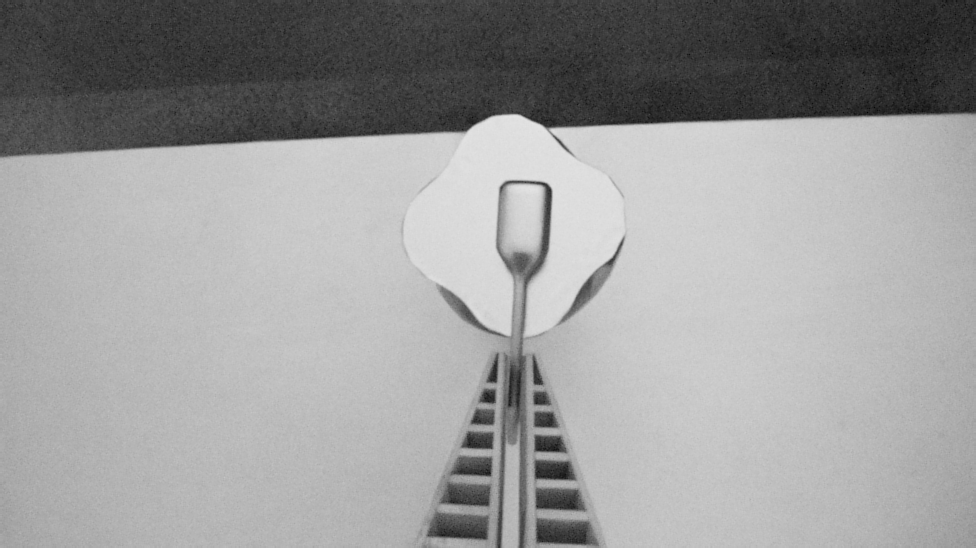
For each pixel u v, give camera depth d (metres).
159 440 0.363
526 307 0.171
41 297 0.377
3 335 0.376
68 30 0.931
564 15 0.897
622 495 0.342
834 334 0.341
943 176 0.345
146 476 0.362
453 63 0.954
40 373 0.372
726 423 0.341
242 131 1.049
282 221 0.370
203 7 0.902
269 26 0.921
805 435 0.338
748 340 0.345
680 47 0.923
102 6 0.904
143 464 0.363
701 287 0.349
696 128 0.357
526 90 0.981
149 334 0.370
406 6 0.895
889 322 0.340
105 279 0.375
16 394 0.372
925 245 0.342
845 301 0.343
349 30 0.922
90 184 0.381
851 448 0.335
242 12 0.907
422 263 0.174
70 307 0.375
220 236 0.372
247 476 0.358
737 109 0.991
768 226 0.349
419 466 0.351
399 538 0.348
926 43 0.902
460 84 0.978
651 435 0.344
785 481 0.336
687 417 0.343
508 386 0.166
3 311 0.378
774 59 0.930
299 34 0.928
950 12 0.869
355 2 0.893
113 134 1.060
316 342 0.362
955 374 0.335
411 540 0.348
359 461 0.354
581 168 0.172
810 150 0.352
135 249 0.375
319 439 0.357
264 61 0.960
